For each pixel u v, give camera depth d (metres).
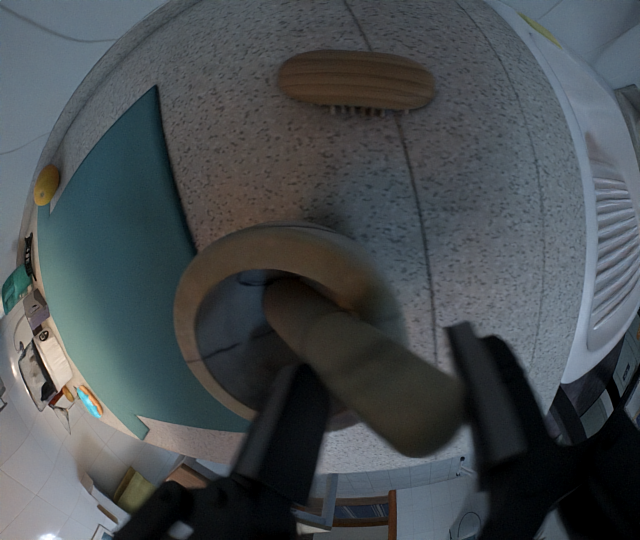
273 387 0.068
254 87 0.137
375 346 0.050
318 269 0.073
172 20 0.103
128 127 0.149
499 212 0.145
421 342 0.188
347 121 0.140
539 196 0.134
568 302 0.155
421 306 0.177
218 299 0.101
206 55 0.127
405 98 0.106
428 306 0.176
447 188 0.146
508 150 0.128
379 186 0.152
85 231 0.194
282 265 0.074
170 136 0.155
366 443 0.242
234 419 0.251
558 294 0.155
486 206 0.145
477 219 0.149
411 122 0.134
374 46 0.117
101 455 0.575
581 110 0.232
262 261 0.074
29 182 0.132
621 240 0.183
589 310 0.170
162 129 0.153
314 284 0.144
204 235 0.180
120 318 0.226
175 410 0.271
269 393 0.066
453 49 0.107
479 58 0.104
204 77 0.135
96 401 0.353
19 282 0.209
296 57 0.103
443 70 0.116
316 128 0.144
